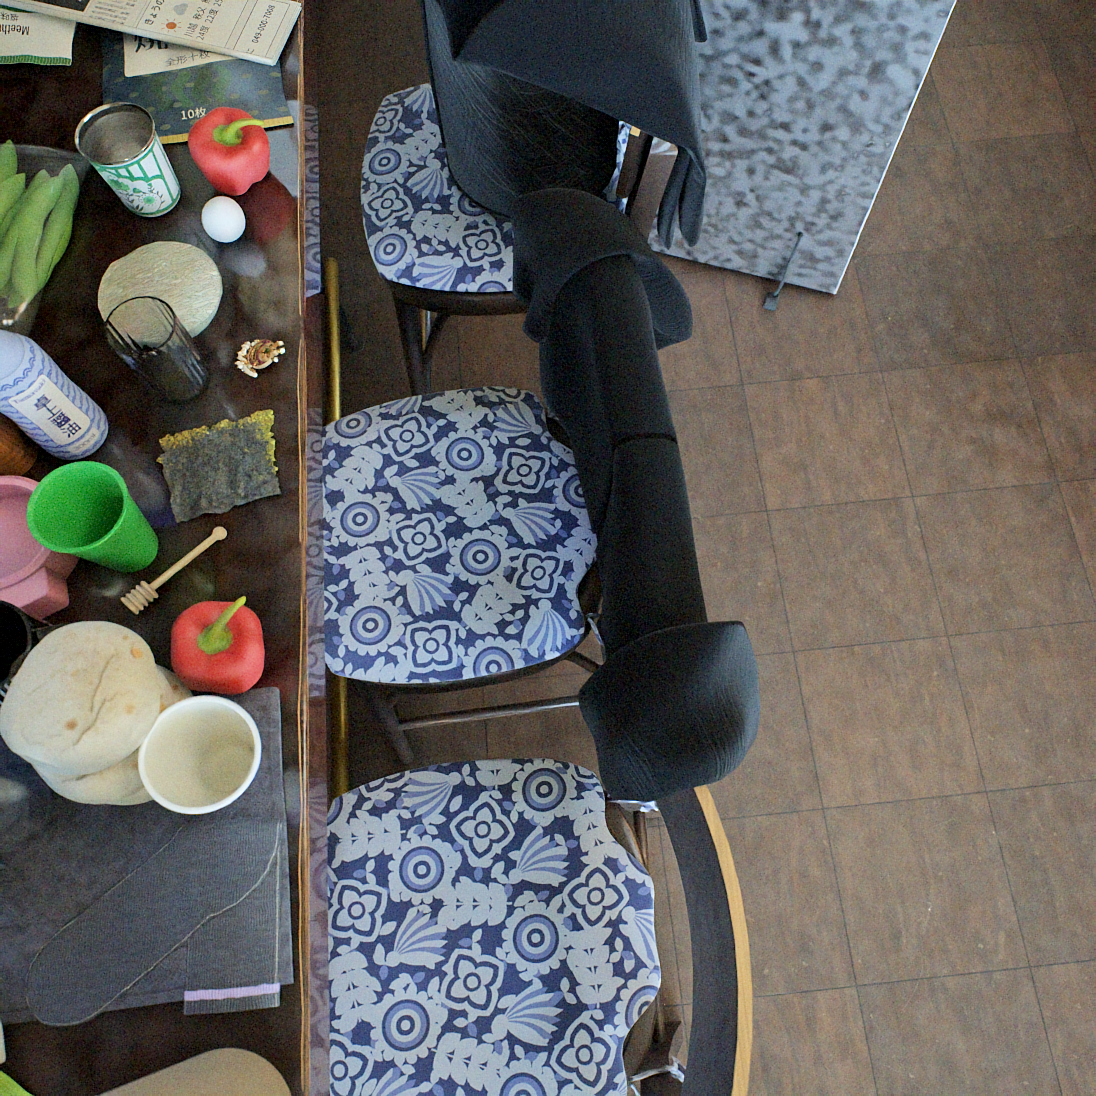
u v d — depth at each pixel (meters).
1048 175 2.197
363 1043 0.992
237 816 0.793
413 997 1.009
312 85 1.135
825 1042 1.577
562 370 1.097
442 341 2.068
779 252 2.005
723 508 1.919
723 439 1.973
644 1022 1.025
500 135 1.181
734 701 0.854
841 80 1.579
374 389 2.029
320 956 0.795
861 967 1.616
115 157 0.993
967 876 1.665
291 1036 0.738
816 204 1.849
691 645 0.817
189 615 0.792
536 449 1.231
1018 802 1.707
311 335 0.995
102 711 0.688
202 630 0.789
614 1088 0.980
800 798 1.716
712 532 1.901
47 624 0.790
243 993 0.743
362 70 2.345
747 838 1.694
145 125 0.968
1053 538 1.884
